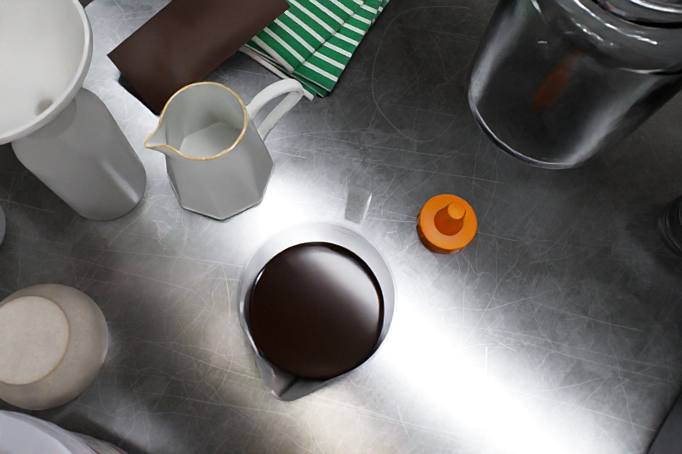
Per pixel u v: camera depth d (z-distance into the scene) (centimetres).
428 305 57.5
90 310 54.6
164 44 61.5
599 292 58.1
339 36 64.9
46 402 52.2
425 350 56.2
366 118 63.7
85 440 43.6
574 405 54.8
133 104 63.9
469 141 63.0
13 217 59.8
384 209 60.5
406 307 57.5
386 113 63.9
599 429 54.2
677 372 55.8
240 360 55.7
